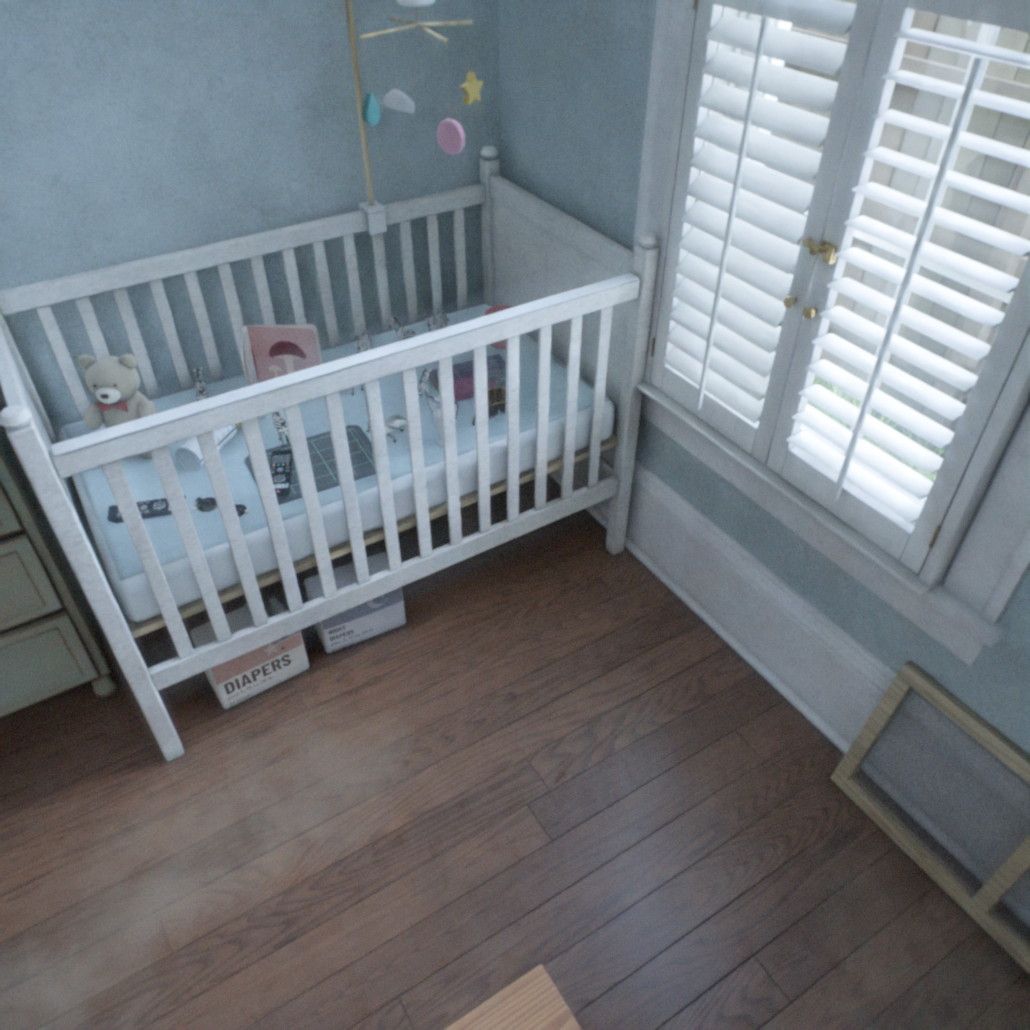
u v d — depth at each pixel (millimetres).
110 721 2132
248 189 2169
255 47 1994
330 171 2258
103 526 1866
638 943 1720
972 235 1302
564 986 1659
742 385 1876
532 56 2200
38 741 2088
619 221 2134
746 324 1819
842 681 1994
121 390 1962
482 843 1884
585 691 2198
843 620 1949
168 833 1904
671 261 1941
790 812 1938
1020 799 1646
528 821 1923
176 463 2039
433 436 2120
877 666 1892
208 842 1887
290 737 2095
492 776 2014
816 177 1524
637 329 2071
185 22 1890
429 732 2104
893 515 1669
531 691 2198
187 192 2094
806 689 2121
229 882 1819
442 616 2397
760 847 1875
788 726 2115
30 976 1677
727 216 1781
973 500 1497
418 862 1851
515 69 2285
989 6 1180
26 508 1771
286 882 1819
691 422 2055
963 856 1761
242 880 1822
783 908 1773
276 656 2152
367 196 2354
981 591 1579
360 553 2016
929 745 1788
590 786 1990
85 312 2060
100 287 2036
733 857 1857
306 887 1810
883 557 1696
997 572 1535
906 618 1782
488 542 2240
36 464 1450
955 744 1766
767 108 1584
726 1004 1634
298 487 1963
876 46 1341
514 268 2501
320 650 2305
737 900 1786
